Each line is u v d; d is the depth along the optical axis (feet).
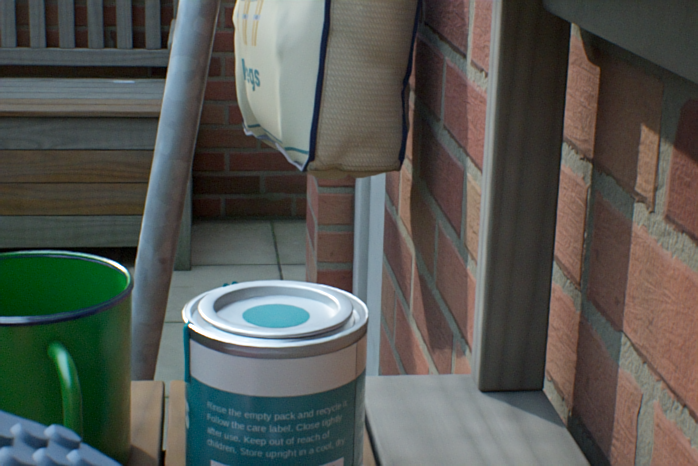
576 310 2.418
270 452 1.817
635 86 2.081
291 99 3.804
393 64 3.796
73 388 1.806
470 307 3.379
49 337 1.881
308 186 8.551
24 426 0.311
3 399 1.896
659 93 1.972
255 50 3.948
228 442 1.827
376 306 7.228
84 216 11.437
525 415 2.330
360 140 3.792
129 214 11.483
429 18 3.963
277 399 1.794
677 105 1.898
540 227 2.338
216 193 13.185
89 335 1.920
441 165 3.778
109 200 11.422
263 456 1.819
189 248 11.613
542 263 2.359
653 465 2.008
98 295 2.156
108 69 12.687
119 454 2.044
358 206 7.690
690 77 1.556
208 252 12.220
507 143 2.284
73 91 11.931
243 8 4.007
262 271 11.725
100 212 11.443
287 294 1.990
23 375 1.887
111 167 11.338
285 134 3.842
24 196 11.317
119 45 12.484
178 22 3.326
